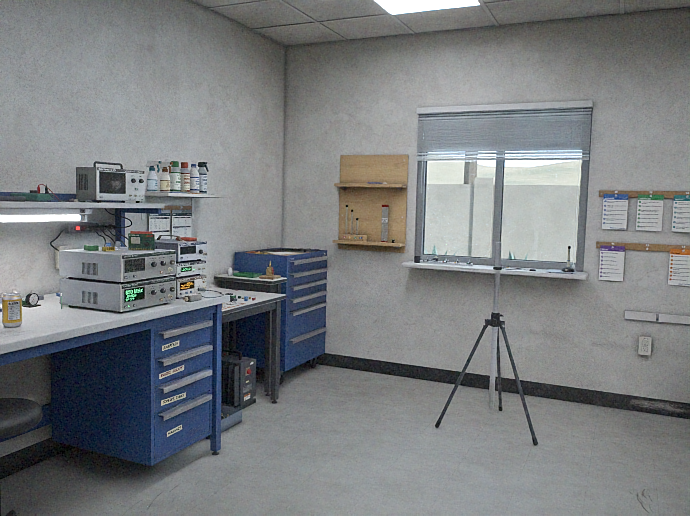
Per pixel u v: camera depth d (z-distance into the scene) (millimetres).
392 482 2948
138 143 3570
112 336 2511
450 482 2963
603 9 3885
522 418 3885
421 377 4692
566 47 4114
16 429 2106
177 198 3907
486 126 4334
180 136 3899
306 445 3369
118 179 3069
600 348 4149
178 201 3917
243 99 4503
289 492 2820
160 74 3703
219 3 3954
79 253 2649
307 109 4954
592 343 4168
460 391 4417
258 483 2902
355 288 4880
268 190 4887
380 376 4749
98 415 2900
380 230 4746
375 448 3352
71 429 2982
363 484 2919
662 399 4011
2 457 2887
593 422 3845
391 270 4742
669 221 3927
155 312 2677
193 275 3142
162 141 3752
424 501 2767
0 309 2564
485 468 3131
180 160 3912
